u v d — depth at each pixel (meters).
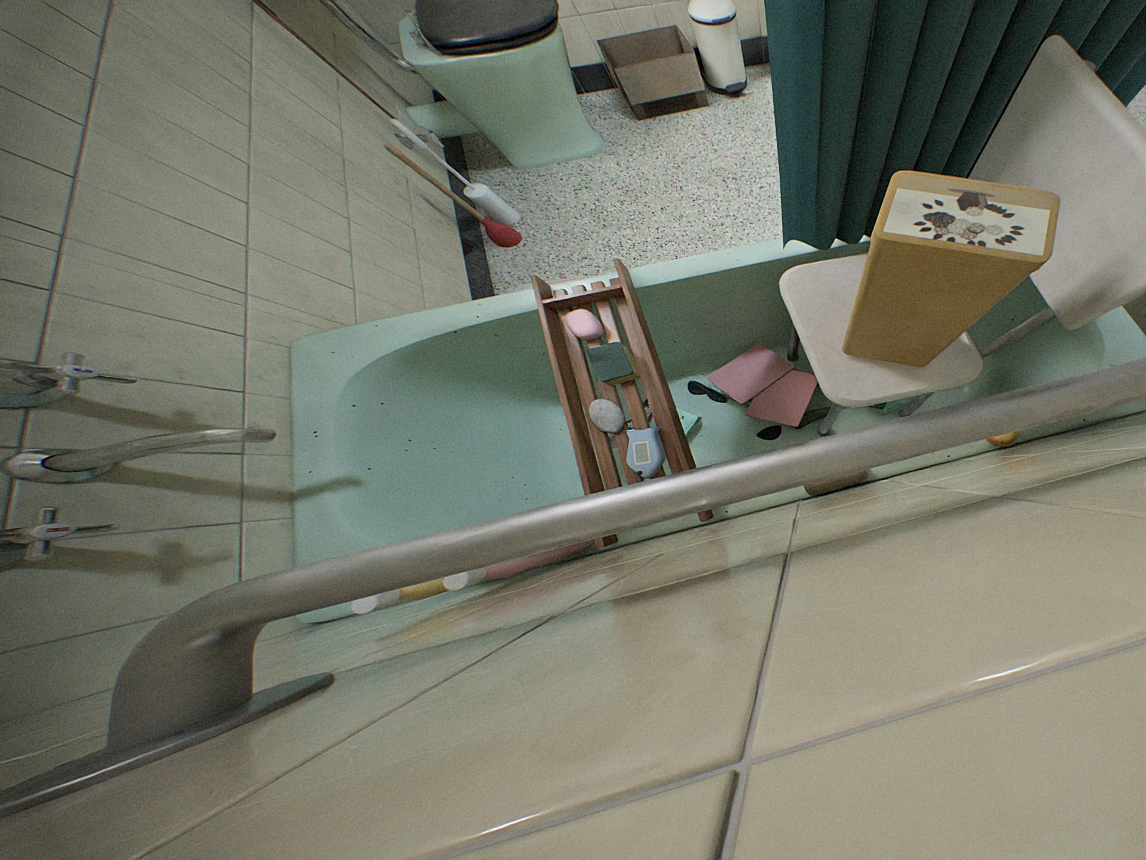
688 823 0.050
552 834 0.054
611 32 1.381
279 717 0.142
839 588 0.129
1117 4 0.377
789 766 0.056
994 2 0.346
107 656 0.381
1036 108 0.352
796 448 0.174
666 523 0.549
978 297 0.337
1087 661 0.062
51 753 0.175
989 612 0.086
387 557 0.156
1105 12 0.385
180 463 0.477
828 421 0.798
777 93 0.396
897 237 0.279
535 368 0.850
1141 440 0.297
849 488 0.556
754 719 0.071
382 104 1.119
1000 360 0.894
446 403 0.772
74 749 0.172
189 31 0.696
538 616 0.207
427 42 1.055
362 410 0.638
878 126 0.442
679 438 0.550
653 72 1.355
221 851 0.070
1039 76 0.338
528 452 0.905
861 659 0.080
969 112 0.470
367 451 0.623
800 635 0.099
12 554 0.351
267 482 0.546
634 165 1.437
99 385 0.443
